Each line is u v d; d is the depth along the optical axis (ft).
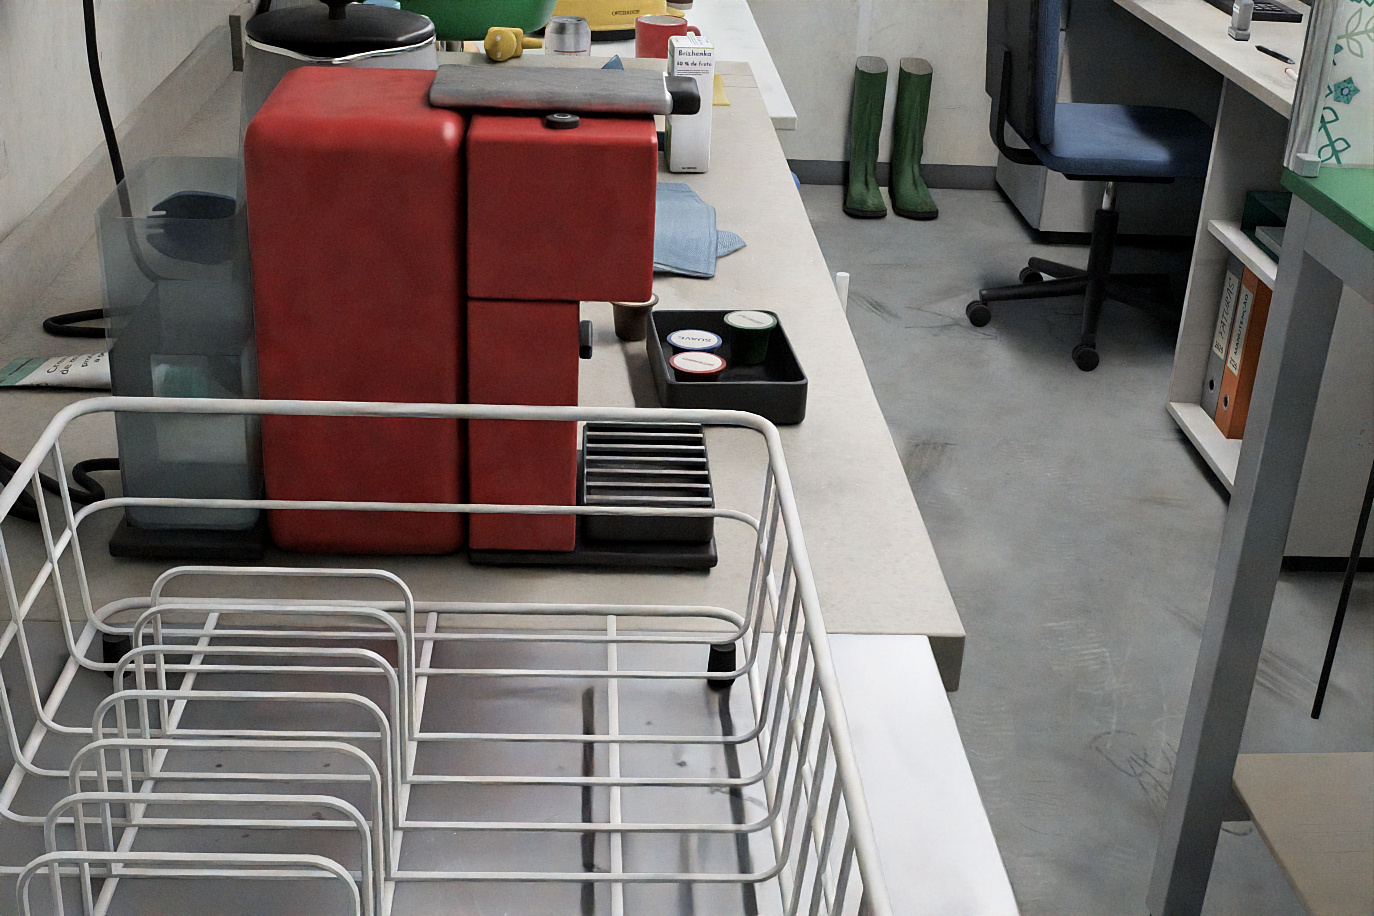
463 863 2.202
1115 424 10.958
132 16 4.934
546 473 2.821
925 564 2.994
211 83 5.778
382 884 1.949
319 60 3.274
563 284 2.679
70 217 4.208
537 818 2.295
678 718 2.526
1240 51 10.008
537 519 2.857
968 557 9.229
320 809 2.290
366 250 2.639
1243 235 10.060
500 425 2.779
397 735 2.100
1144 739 7.719
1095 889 6.746
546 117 2.633
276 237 2.623
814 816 1.925
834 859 2.244
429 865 2.196
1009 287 12.389
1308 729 7.849
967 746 7.610
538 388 2.754
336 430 2.769
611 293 2.689
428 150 2.578
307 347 2.704
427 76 2.856
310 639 2.678
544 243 2.648
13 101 3.914
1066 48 13.577
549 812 2.308
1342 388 8.704
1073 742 7.674
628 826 2.166
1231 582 5.817
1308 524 9.045
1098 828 7.107
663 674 2.494
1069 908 6.635
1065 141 11.466
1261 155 10.161
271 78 3.386
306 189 2.593
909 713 2.566
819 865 1.836
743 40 9.585
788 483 2.332
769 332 3.746
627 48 9.250
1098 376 11.694
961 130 15.509
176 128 5.294
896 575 2.953
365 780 2.232
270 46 3.365
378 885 1.946
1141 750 7.639
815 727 2.521
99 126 4.626
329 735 2.317
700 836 2.276
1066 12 13.459
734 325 3.714
